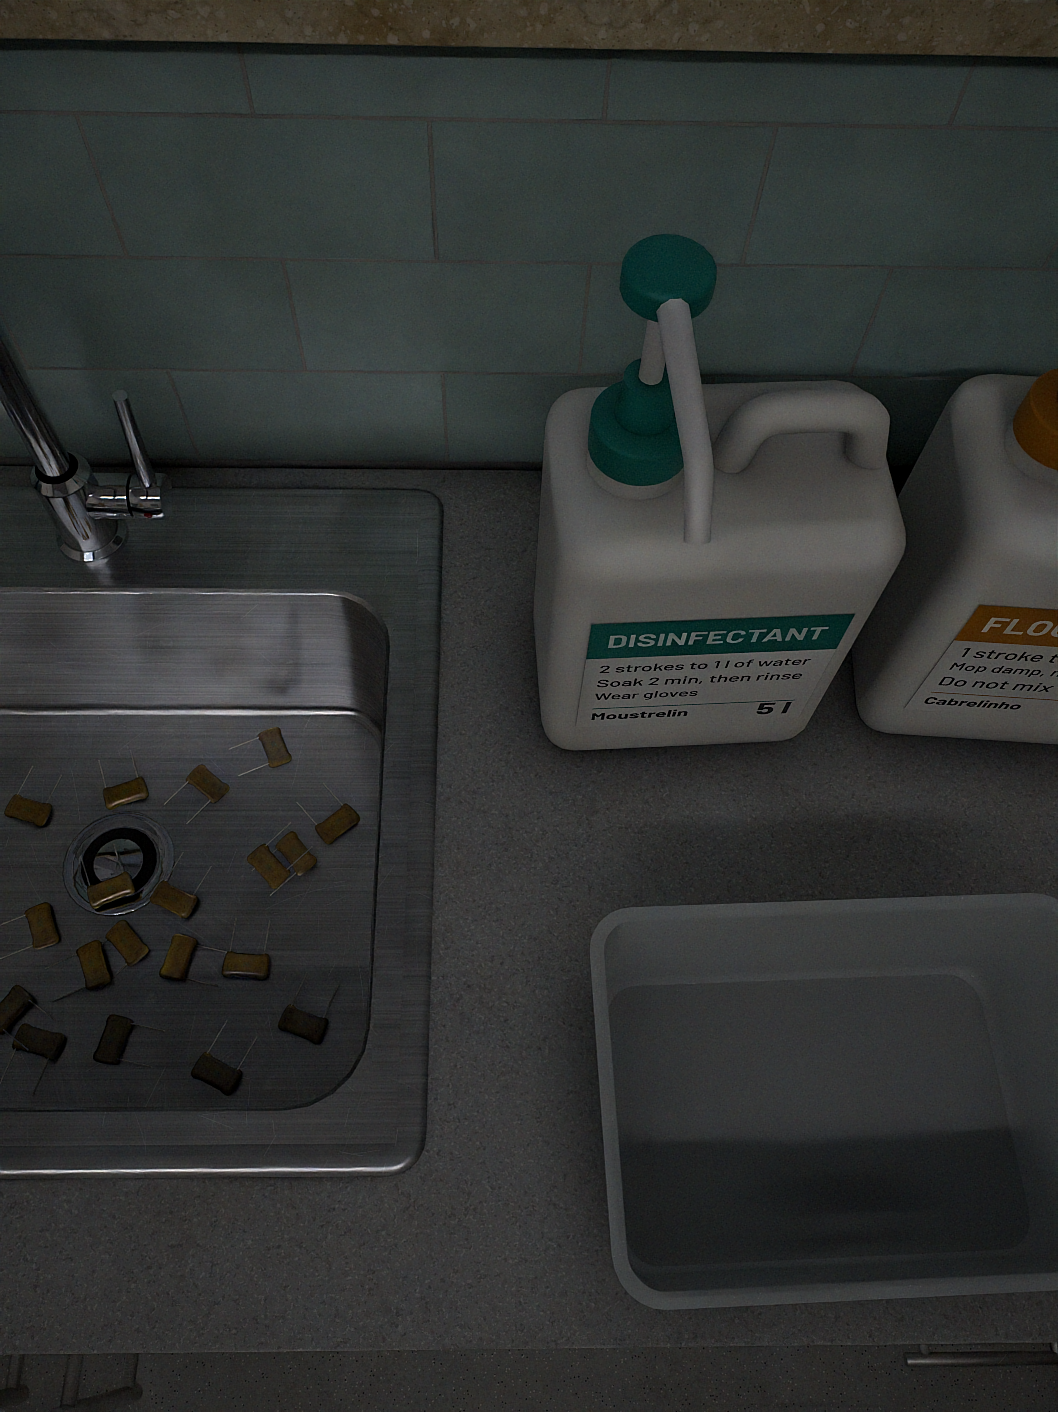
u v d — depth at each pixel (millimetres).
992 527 593
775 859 757
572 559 582
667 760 788
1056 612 635
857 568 590
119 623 875
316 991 877
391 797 768
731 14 557
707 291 479
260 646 904
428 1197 656
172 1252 640
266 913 905
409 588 846
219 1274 635
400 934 725
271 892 913
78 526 815
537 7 553
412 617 834
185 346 789
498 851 754
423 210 690
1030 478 599
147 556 853
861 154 658
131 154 654
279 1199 654
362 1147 665
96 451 888
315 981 881
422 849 750
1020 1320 634
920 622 677
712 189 678
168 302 753
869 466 598
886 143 652
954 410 640
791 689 707
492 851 754
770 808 773
